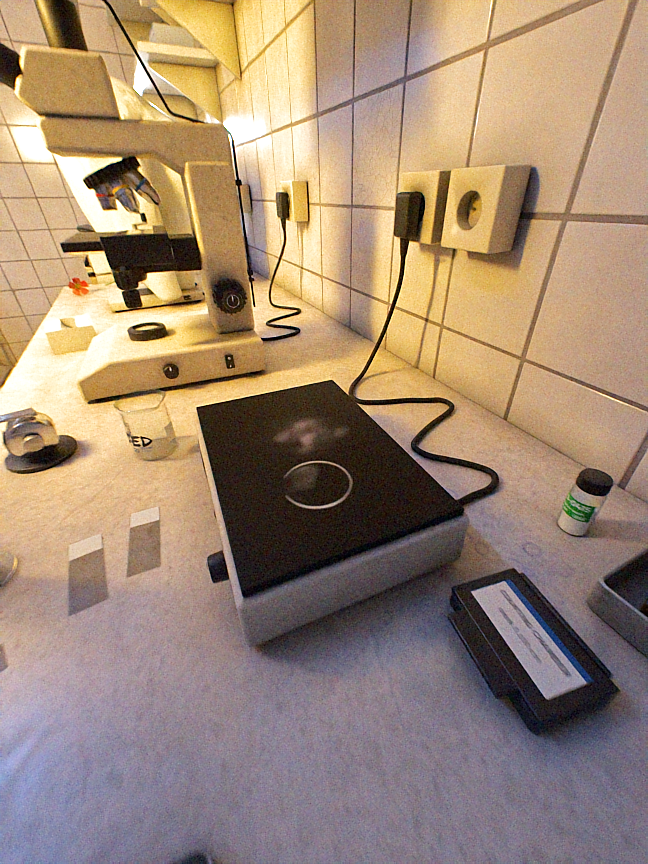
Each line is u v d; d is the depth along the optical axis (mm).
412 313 624
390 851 179
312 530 261
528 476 399
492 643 238
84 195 860
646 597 279
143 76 1348
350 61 610
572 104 342
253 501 286
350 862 176
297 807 191
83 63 421
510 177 377
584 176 346
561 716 207
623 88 308
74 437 481
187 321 692
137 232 545
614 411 372
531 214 400
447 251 518
